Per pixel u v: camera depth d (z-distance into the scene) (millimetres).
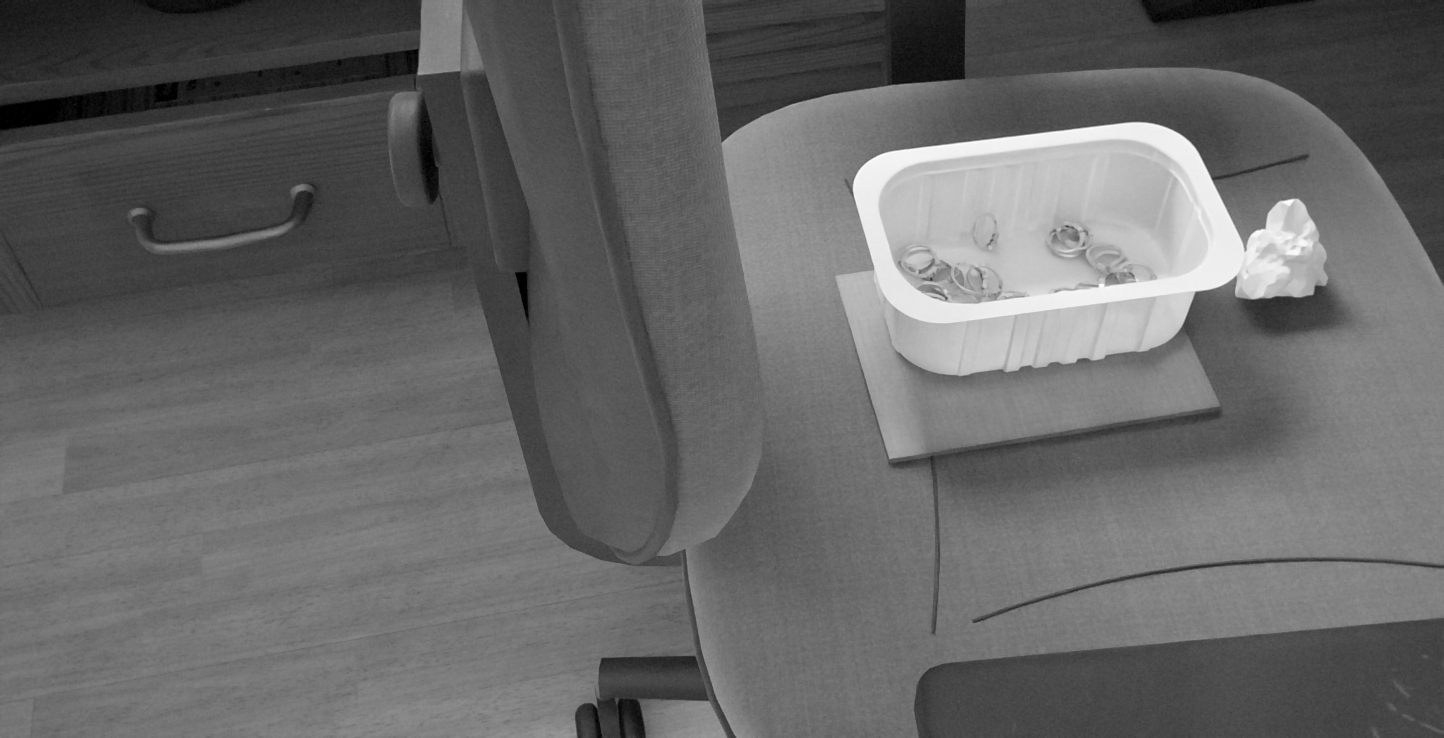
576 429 545
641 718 1149
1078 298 765
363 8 1209
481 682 1216
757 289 860
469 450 1356
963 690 500
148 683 1217
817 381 818
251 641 1240
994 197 857
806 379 819
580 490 559
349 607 1259
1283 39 1693
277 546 1296
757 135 933
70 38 1189
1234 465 783
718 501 503
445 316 1452
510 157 597
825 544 755
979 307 762
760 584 744
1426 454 789
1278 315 845
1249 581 738
